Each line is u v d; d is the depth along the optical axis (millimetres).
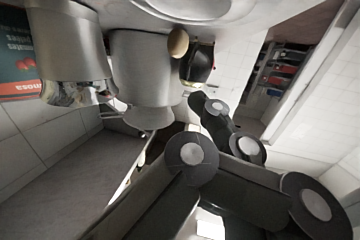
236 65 1348
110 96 187
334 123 1393
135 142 612
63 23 115
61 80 133
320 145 1580
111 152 525
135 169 1140
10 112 280
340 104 1275
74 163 440
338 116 1342
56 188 349
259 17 93
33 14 105
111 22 198
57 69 127
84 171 419
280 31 2116
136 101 319
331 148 1563
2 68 145
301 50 2672
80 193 351
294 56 2599
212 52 242
